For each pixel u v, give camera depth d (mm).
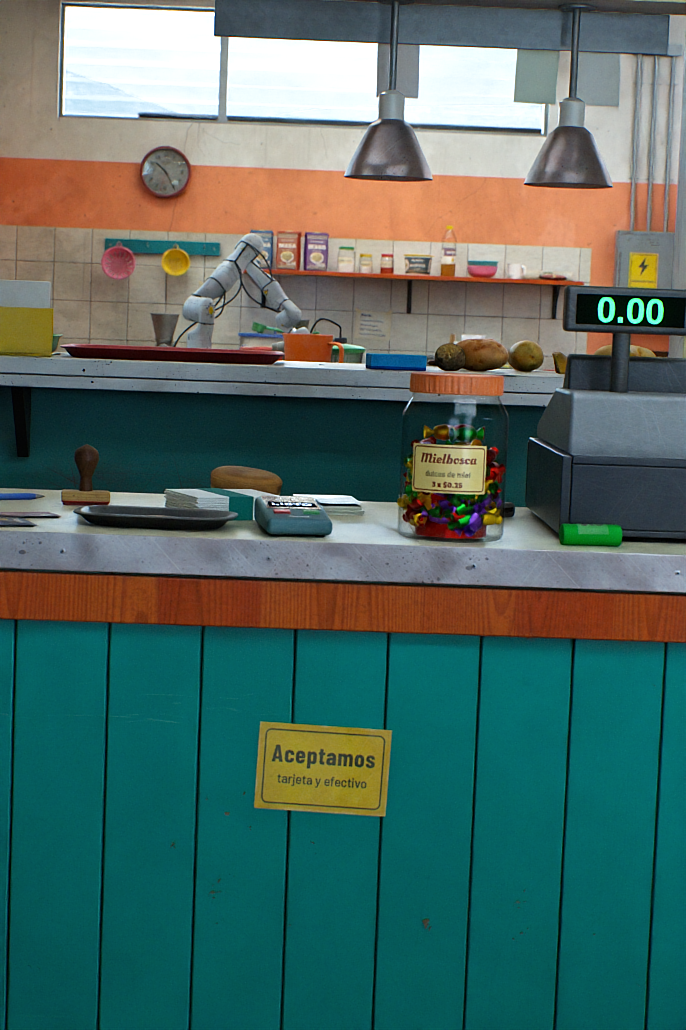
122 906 2438
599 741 2430
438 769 2429
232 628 2409
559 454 2542
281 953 2447
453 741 2426
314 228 11348
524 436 3856
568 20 3936
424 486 2435
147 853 2432
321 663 2414
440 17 3931
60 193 11303
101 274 11349
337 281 11377
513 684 2422
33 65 11236
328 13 3926
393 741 2425
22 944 2438
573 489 2515
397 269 11378
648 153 11346
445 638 2415
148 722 2418
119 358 3771
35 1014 2447
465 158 11329
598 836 2441
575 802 2437
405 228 11358
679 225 3930
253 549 2386
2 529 2395
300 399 3842
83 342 11381
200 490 2672
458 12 3931
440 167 11330
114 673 2411
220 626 2400
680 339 3877
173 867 2434
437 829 2436
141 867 2434
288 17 3925
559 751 2431
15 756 2417
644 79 11308
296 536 2442
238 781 2427
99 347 3747
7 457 3841
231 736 2421
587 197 11361
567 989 2458
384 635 2413
